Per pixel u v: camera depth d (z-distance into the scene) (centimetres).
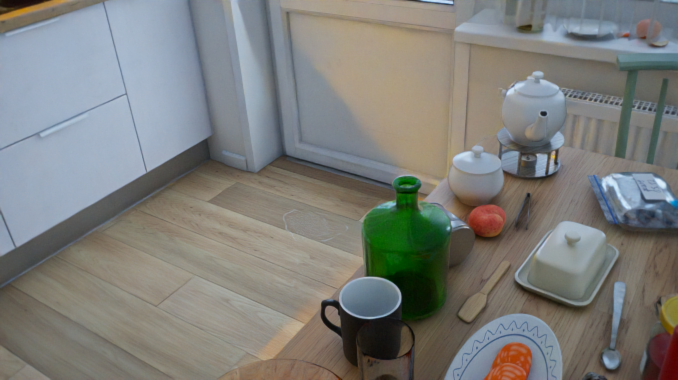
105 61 226.1
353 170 270.9
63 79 213.8
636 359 79.9
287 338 190.1
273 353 185.1
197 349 188.3
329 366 81.9
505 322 83.3
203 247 233.6
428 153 247.1
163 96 253.5
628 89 143.8
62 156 221.0
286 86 269.8
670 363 56.6
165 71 251.1
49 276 223.7
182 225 247.2
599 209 109.5
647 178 108.1
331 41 248.0
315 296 206.0
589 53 168.5
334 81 256.9
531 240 102.9
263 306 203.3
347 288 81.4
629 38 171.1
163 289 213.6
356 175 271.9
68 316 204.5
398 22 223.6
